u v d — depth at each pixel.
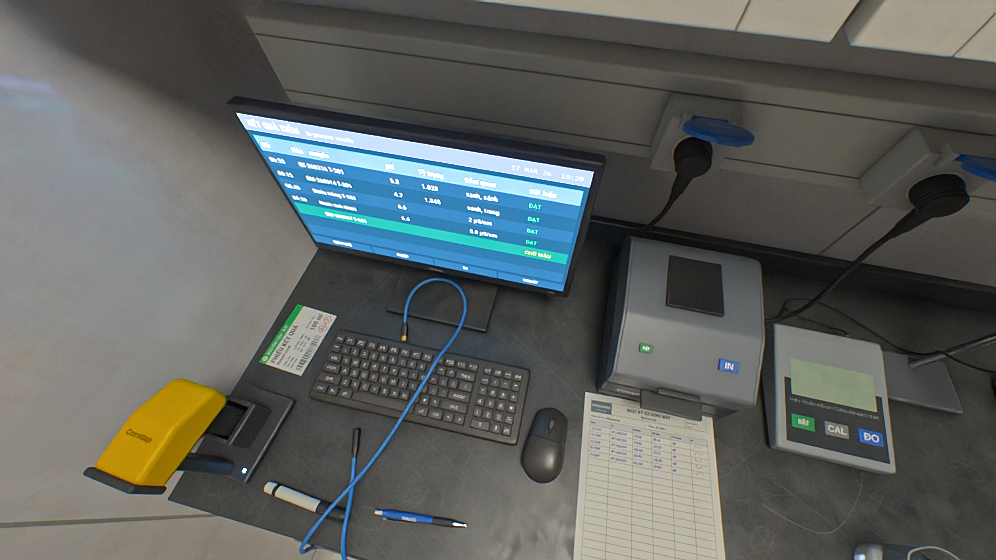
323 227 0.616
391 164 0.468
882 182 0.470
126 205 0.486
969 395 0.643
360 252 0.654
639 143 0.544
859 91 0.434
